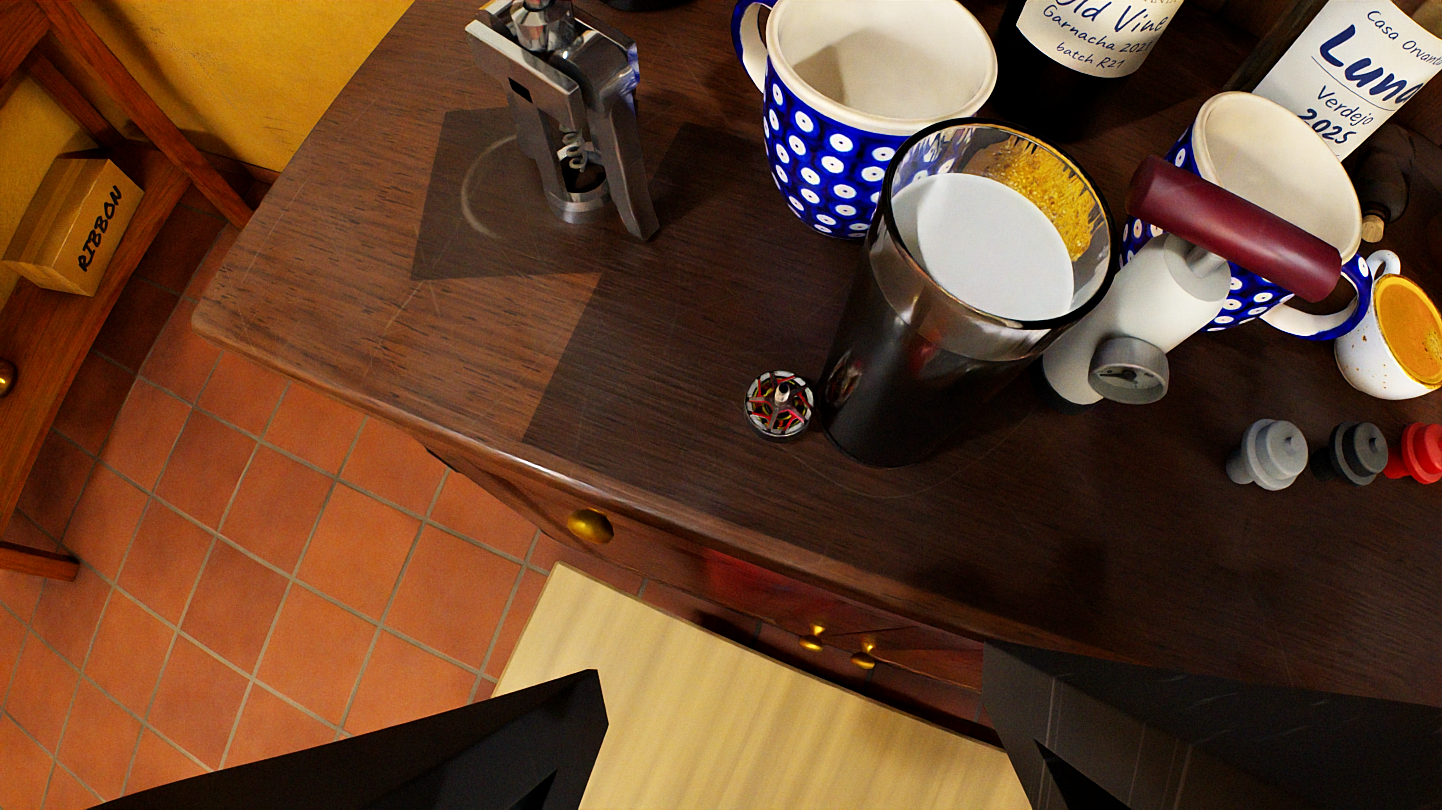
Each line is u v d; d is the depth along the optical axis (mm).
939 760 238
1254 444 269
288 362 292
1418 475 271
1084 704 64
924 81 288
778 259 316
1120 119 358
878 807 232
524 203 320
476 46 234
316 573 1116
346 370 291
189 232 1320
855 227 294
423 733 66
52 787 935
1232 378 310
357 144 330
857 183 259
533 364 295
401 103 339
